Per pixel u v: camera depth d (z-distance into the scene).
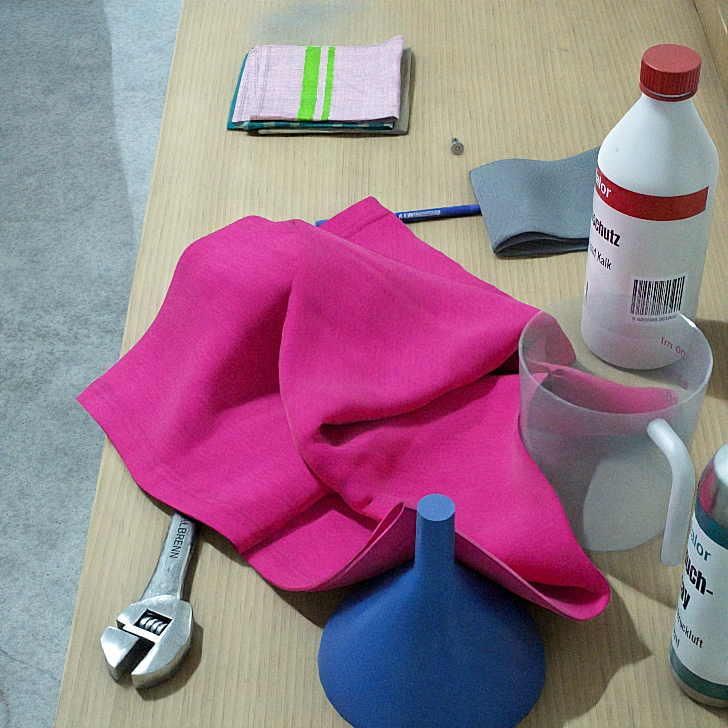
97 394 1.223
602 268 1.192
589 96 1.544
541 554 1.029
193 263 1.213
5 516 2.316
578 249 1.352
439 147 1.478
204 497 1.112
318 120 1.487
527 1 1.692
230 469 1.131
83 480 2.371
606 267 1.188
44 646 2.132
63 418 2.476
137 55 3.327
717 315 1.286
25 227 2.863
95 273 2.757
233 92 1.557
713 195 1.156
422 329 1.201
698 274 1.195
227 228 1.237
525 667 0.989
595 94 1.547
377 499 1.100
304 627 1.044
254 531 1.088
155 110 3.161
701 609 0.945
